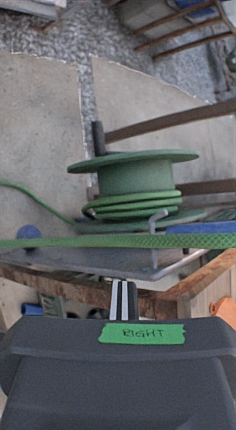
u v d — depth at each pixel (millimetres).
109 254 568
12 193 1071
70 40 1290
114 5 1578
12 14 1013
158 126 1175
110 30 1536
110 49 1534
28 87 1117
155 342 106
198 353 99
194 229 395
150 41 1609
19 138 1094
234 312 404
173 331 112
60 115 1254
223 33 1471
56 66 1229
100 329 114
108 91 1504
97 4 1446
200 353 99
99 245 412
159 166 667
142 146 1715
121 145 1570
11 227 1064
